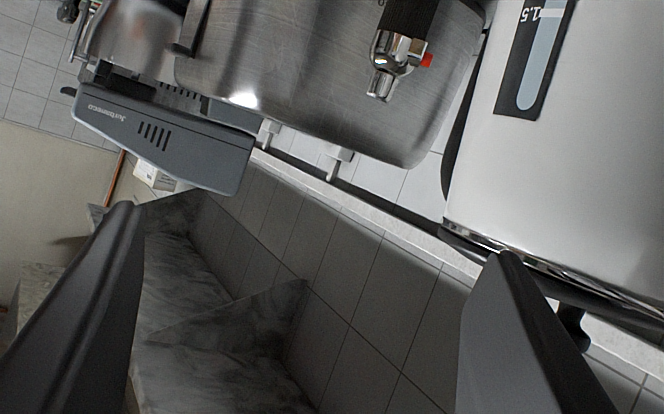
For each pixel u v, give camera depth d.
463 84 0.842
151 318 1.052
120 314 0.057
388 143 0.583
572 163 0.206
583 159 0.204
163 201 1.668
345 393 0.881
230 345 1.027
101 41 0.955
